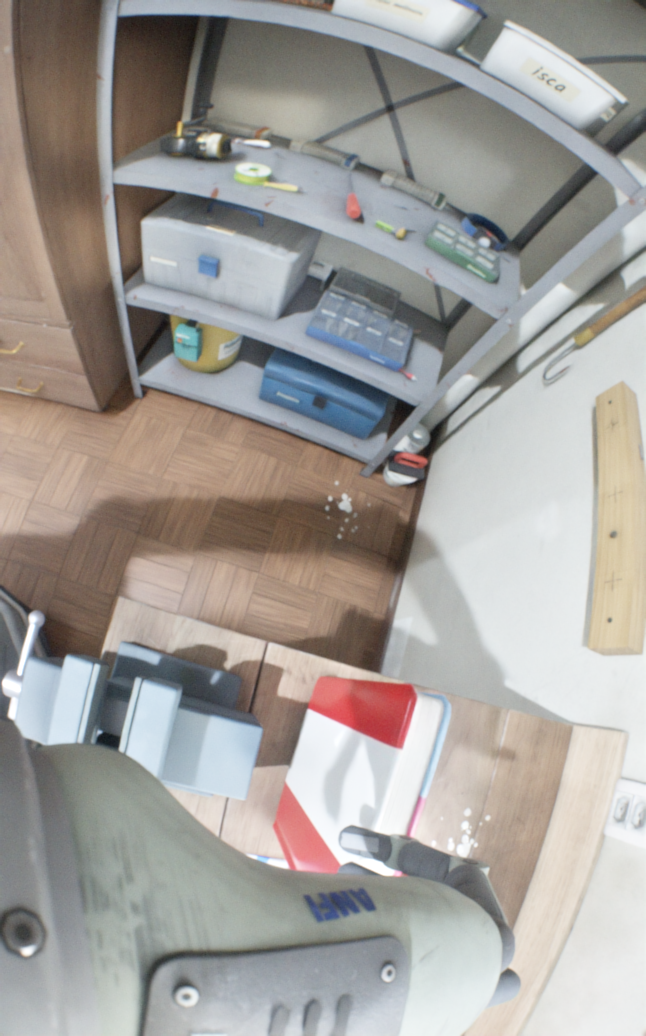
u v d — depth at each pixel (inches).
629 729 17.48
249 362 45.06
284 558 50.09
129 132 11.66
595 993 12.26
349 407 43.75
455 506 44.50
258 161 16.80
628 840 14.78
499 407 40.43
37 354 27.25
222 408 48.10
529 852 18.73
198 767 10.30
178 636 13.53
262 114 15.23
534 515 30.25
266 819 14.11
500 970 2.68
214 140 13.30
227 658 14.13
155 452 44.58
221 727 10.65
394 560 55.74
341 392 42.22
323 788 10.27
